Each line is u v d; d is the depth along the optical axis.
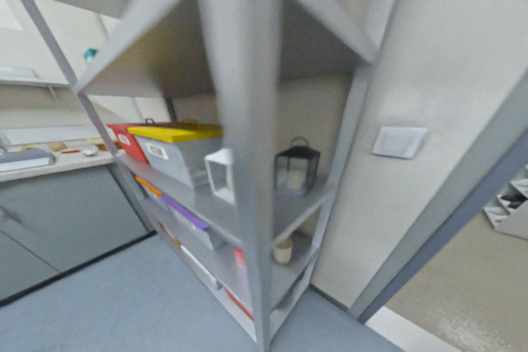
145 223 1.241
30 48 0.950
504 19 0.243
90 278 1.007
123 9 0.674
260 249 0.250
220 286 0.831
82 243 0.985
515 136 0.280
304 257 0.632
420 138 0.354
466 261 1.079
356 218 0.549
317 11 0.152
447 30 0.278
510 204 1.308
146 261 1.117
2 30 0.873
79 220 0.936
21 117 1.011
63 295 0.914
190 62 0.293
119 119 1.346
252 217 0.207
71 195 0.873
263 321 0.434
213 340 0.724
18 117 1.003
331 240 0.667
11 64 0.926
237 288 0.525
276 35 0.195
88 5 0.646
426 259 0.456
